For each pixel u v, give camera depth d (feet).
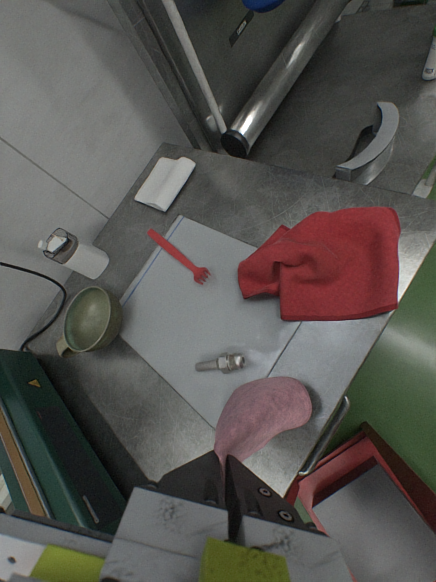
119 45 1.498
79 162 1.619
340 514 2.329
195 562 0.280
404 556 2.078
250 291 1.137
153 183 1.737
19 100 1.289
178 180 1.595
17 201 1.470
